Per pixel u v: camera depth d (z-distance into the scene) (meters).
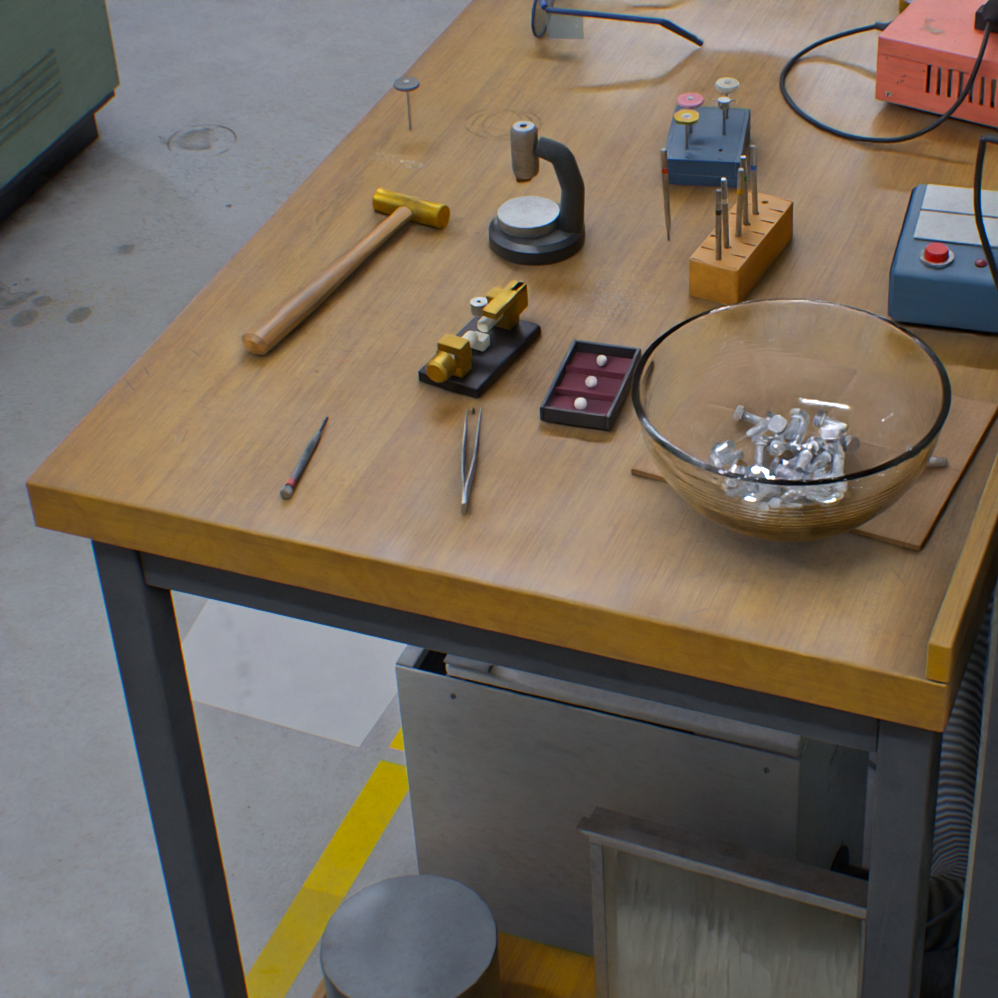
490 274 1.666
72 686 2.642
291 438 1.504
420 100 1.887
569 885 2.065
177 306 3.300
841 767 2.074
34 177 3.553
